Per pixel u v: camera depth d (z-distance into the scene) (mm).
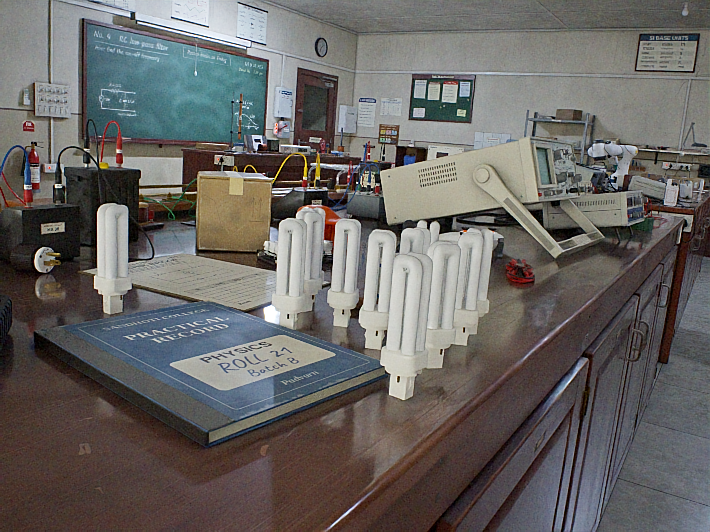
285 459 418
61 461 392
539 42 9328
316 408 502
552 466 930
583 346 1072
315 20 9865
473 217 2013
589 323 1086
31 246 857
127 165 7292
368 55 10887
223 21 8198
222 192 1096
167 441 429
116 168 1129
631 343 1662
